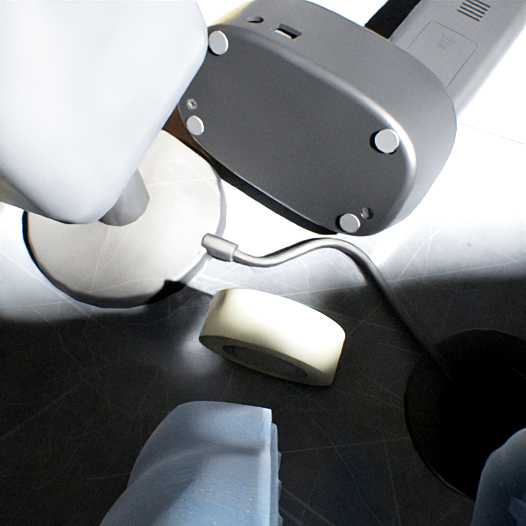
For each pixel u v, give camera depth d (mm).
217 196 260
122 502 65
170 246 248
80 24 129
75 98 134
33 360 241
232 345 200
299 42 215
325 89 208
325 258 254
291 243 258
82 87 135
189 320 245
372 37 229
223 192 267
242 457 70
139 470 80
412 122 207
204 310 247
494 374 247
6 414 232
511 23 268
